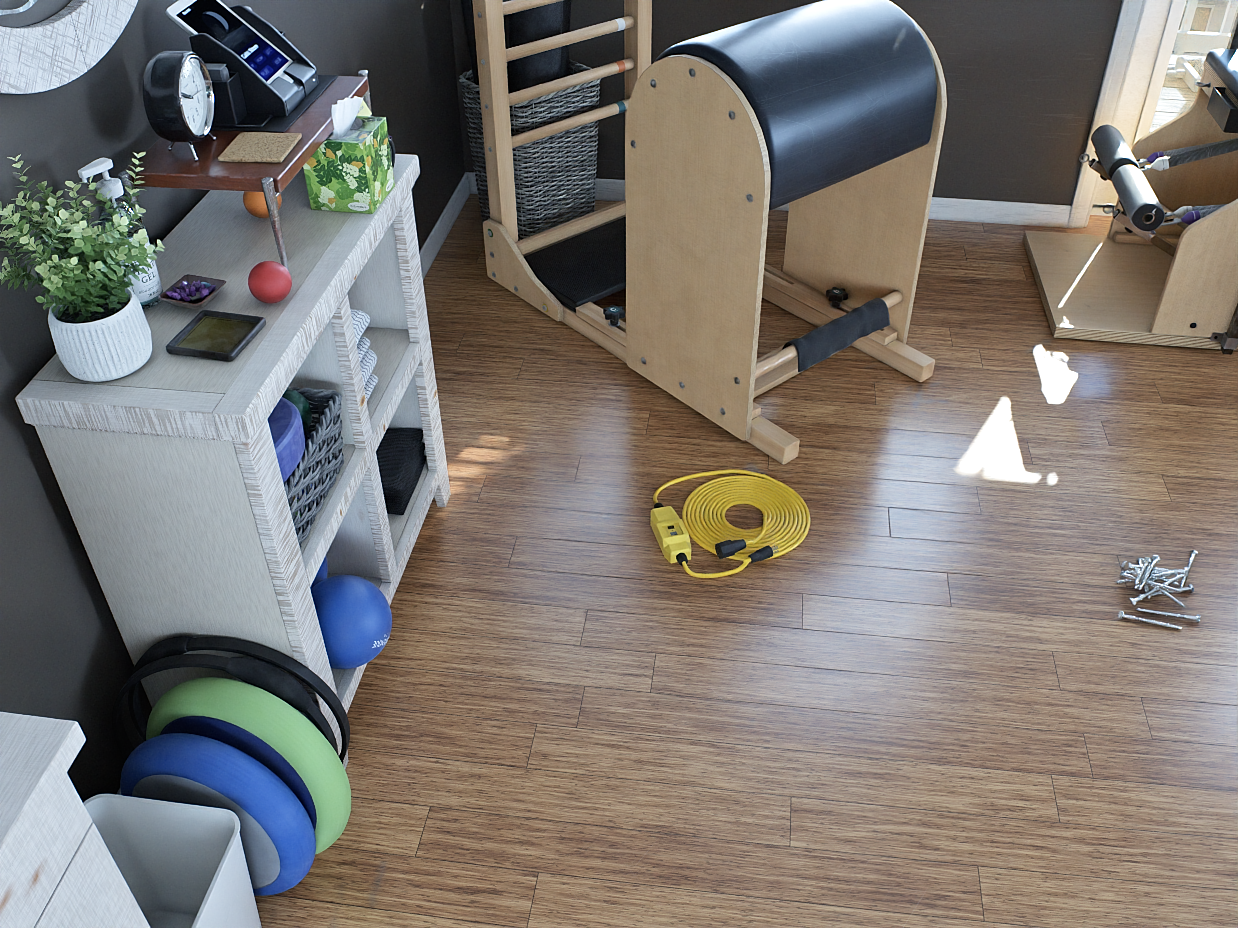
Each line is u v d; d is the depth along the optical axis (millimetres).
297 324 1615
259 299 1639
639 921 1764
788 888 1807
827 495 2573
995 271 3383
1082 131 3420
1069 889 1798
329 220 1873
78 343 1454
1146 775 1968
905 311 2926
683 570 2384
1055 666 2168
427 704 2106
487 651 2209
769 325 3145
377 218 1887
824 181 2424
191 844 1646
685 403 2825
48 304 1405
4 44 1400
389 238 2158
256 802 1620
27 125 1501
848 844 1869
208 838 1631
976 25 3269
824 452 2697
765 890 1805
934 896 1793
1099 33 3234
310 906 1784
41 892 1089
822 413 2820
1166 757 1998
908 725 2062
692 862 1845
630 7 3163
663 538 2406
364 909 1781
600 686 2139
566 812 1922
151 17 1783
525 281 3185
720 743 2034
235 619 1727
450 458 2686
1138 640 2219
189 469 1538
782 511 2516
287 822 1643
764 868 1836
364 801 1939
